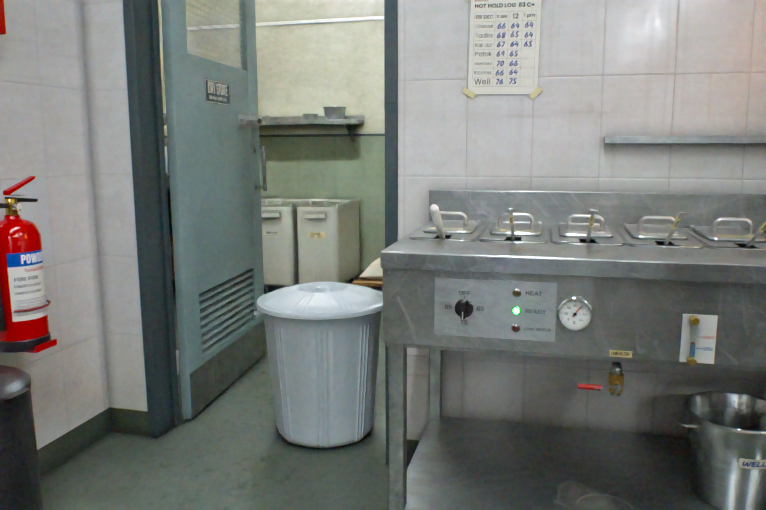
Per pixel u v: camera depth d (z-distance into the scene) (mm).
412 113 2097
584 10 1927
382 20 4987
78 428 2387
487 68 2017
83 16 2325
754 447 1526
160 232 2486
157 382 2500
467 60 2030
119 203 2406
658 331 1395
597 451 1921
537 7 1954
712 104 1883
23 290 1906
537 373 2129
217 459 2344
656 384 2043
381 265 1498
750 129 1869
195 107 2640
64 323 2300
